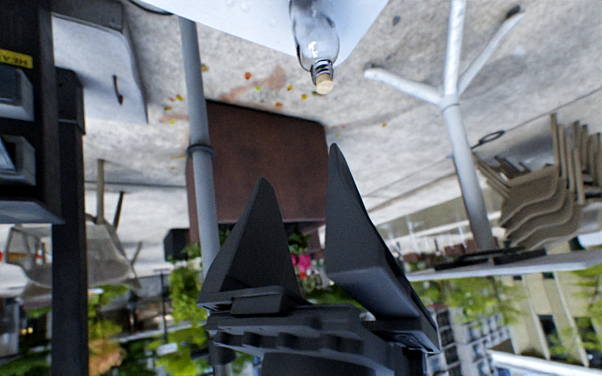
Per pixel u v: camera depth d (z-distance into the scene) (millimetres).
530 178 2132
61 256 801
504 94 1639
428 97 1132
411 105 1598
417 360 130
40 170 572
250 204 148
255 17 245
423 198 3779
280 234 164
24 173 523
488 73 1422
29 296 2888
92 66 911
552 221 1993
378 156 2276
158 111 1329
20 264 1634
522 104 1790
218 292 121
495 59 1329
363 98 1466
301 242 1552
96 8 799
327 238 97
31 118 575
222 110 1304
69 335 772
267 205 158
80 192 874
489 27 1138
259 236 148
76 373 762
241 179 1277
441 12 1031
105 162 1728
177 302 3437
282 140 1444
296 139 1493
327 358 102
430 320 140
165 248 4091
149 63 1056
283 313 96
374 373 112
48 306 8682
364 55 1171
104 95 1037
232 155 1280
